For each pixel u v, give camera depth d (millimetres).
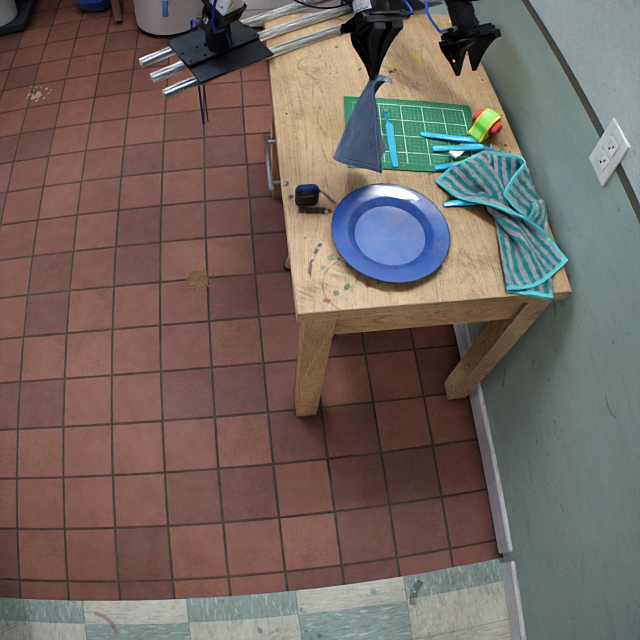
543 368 1301
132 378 1757
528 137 1251
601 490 1054
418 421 1748
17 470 1605
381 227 1137
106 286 1889
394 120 1270
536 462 1357
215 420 1718
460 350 1837
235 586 1511
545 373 1292
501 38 1294
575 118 1038
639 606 889
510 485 1522
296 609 1493
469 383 1649
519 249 1114
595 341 1066
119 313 1848
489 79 1409
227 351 1813
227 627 1459
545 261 1119
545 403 1299
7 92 2285
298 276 1086
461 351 1828
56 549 1513
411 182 1197
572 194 1097
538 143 1208
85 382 1741
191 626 1453
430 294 1085
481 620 1493
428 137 1248
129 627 1436
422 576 1547
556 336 1228
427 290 1088
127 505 1589
